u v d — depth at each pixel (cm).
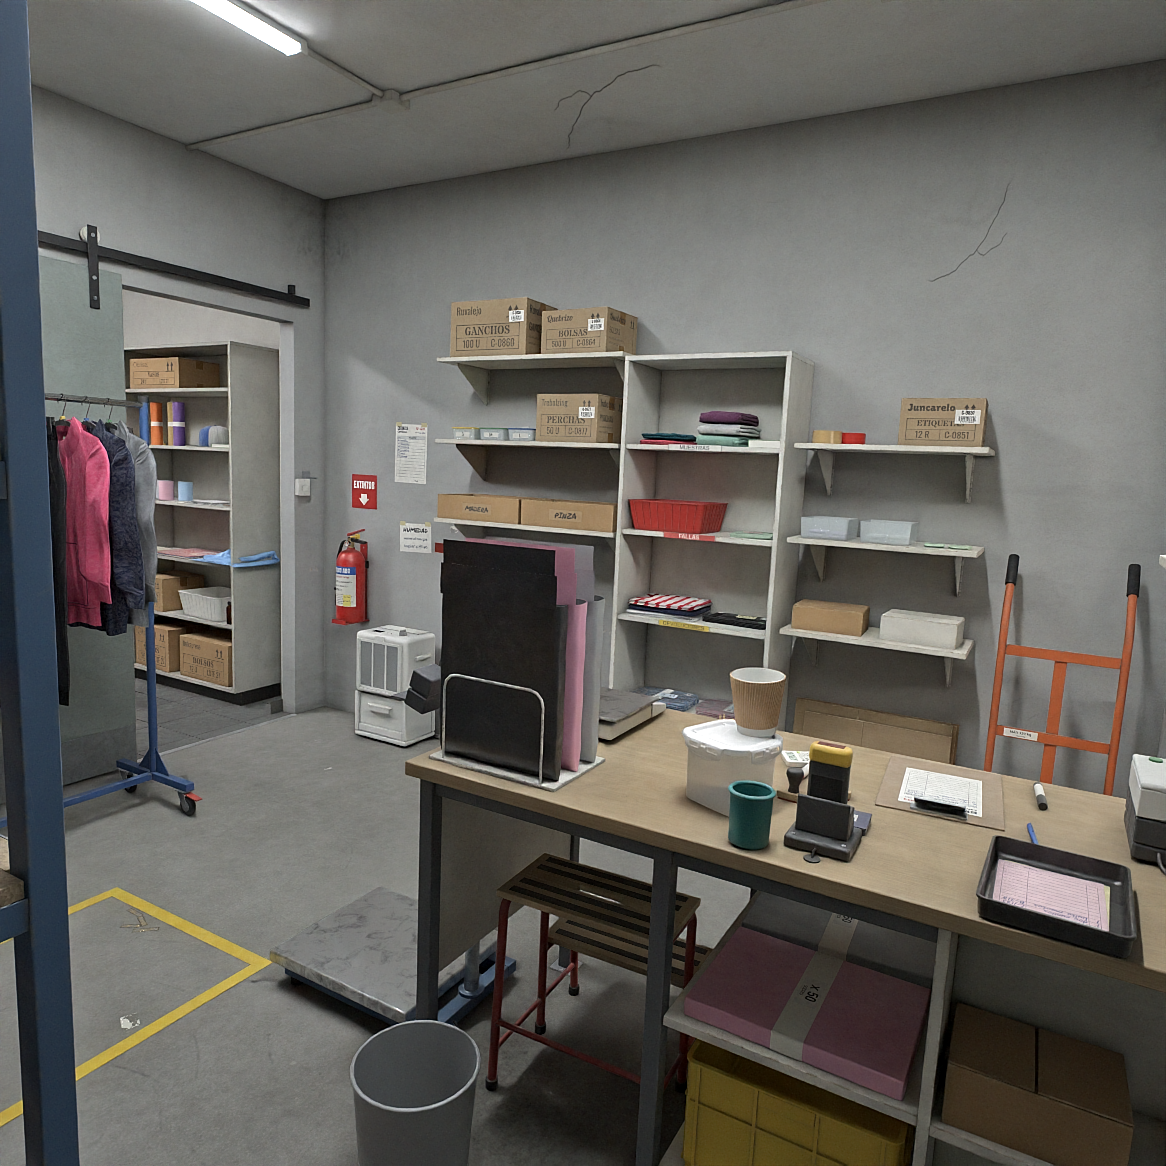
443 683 171.9
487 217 387.2
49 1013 73.2
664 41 260.7
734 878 140.4
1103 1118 117.0
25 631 68.0
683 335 345.0
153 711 329.2
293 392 432.6
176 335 507.4
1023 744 296.5
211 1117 177.9
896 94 289.5
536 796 156.1
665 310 347.9
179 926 248.3
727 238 331.7
